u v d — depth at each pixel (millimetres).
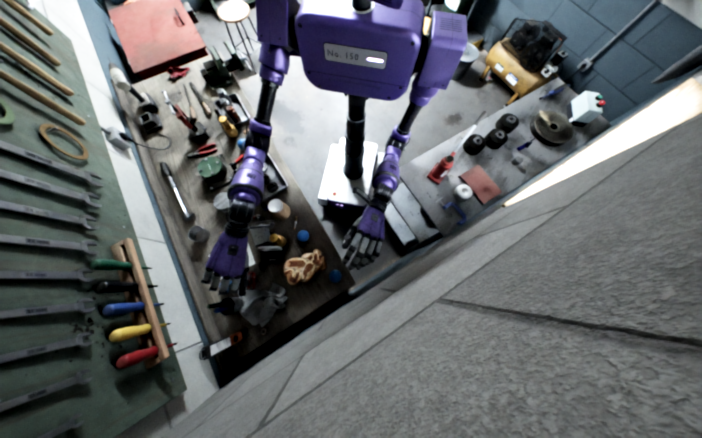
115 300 637
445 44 772
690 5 1538
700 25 1543
